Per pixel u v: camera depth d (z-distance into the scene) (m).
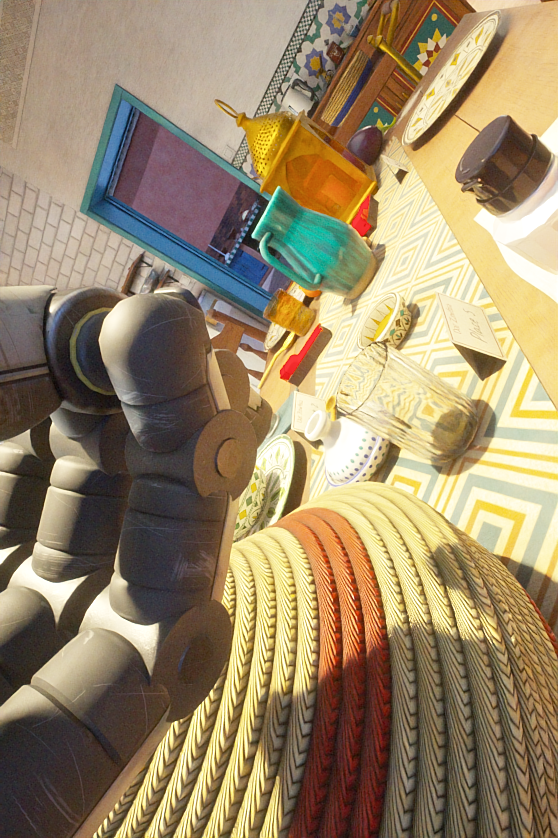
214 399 0.091
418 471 0.387
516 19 0.703
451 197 0.604
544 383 0.311
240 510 0.590
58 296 0.091
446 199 0.616
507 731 0.132
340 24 2.801
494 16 0.745
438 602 0.162
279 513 0.566
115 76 3.037
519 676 0.145
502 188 0.264
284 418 0.779
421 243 0.617
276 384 0.970
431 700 0.139
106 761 0.072
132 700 0.077
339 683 0.149
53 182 3.509
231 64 2.963
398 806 0.126
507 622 0.159
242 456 0.098
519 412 0.316
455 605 0.161
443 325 0.463
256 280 8.373
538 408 0.303
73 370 0.091
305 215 0.682
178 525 0.087
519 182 0.258
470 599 0.162
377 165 1.085
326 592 0.173
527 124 0.509
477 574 0.171
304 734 0.141
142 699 0.078
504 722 0.134
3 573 0.113
